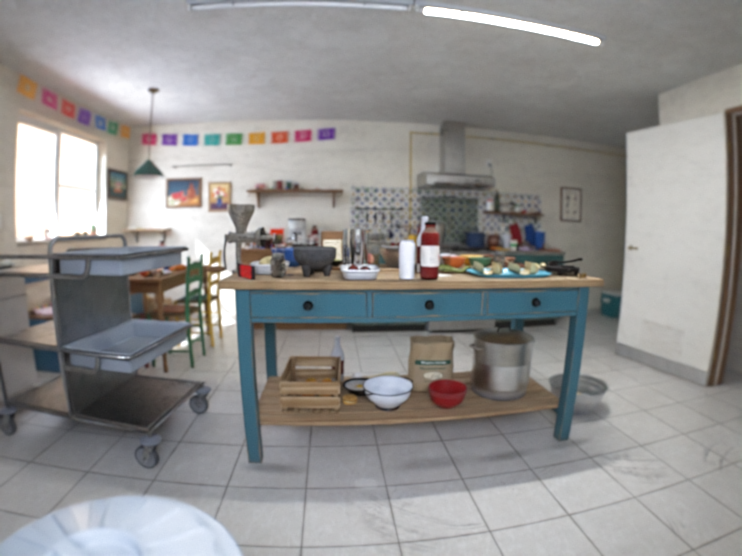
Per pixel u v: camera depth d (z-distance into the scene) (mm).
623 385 2462
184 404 2206
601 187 4758
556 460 1645
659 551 973
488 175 4582
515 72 2720
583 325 1749
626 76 2477
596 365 2917
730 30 1543
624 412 2054
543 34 2067
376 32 2219
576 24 1883
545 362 3068
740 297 2454
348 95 3465
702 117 2207
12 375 1799
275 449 1795
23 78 2142
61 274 1426
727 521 1020
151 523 550
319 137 4326
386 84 3165
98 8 1625
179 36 2104
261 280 1562
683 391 2236
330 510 1359
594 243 4828
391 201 4496
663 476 1383
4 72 2019
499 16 1880
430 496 1450
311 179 4382
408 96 3467
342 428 2046
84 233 3343
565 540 1119
